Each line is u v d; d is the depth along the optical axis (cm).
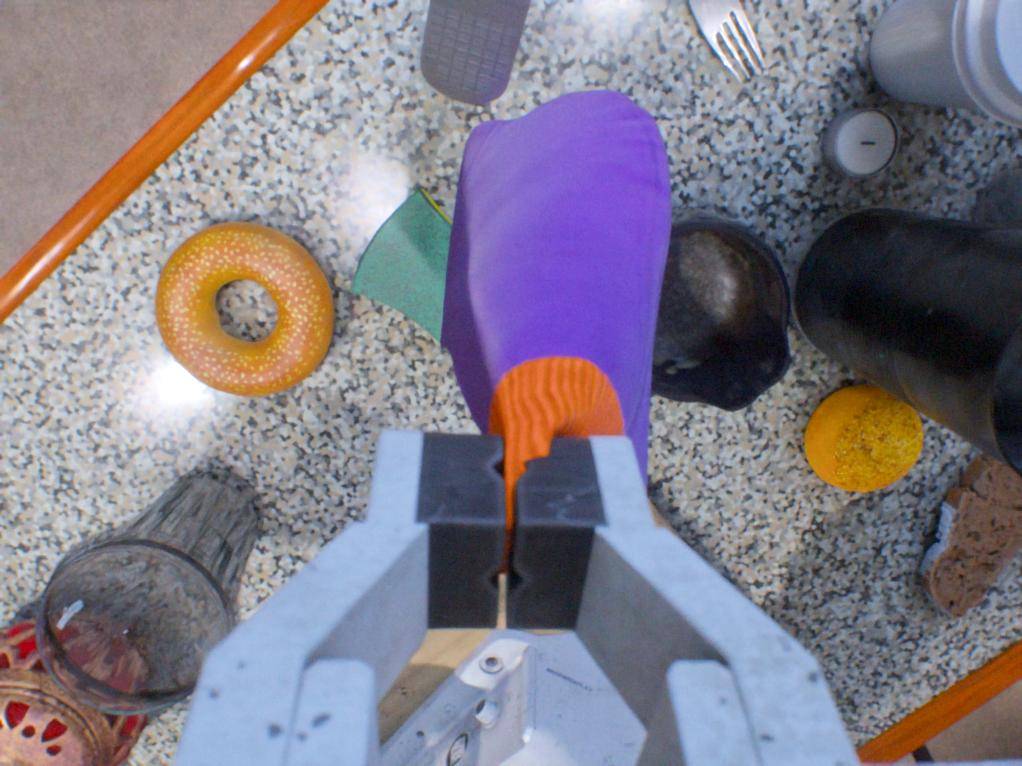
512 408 9.2
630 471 8.6
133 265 45.0
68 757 44.3
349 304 46.4
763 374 42.0
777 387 49.8
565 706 47.0
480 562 8.1
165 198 43.9
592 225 13.7
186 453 48.8
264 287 43.1
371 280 43.3
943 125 45.1
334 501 50.5
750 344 43.6
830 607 55.4
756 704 6.2
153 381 47.2
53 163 140.5
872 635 56.4
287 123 43.0
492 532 7.9
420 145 43.8
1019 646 57.2
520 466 8.6
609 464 8.7
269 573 51.9
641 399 13.3
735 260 44.8
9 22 132.7
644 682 7.8
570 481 8.4
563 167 15.7
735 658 6.5
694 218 38.7
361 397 48.3
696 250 45.3
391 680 8.2
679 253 45.3
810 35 43.1
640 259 14.2
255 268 42.2
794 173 45.5
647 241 14.7
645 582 7.3
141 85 137.3
